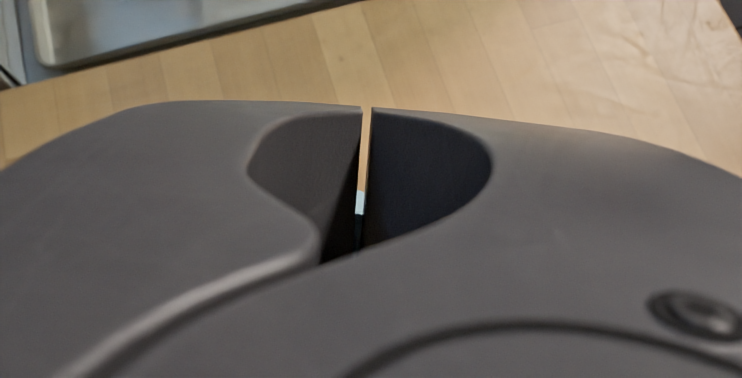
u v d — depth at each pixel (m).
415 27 0.535
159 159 0.051
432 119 0.079
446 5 0.543
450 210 0.074
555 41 0.530
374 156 0.093
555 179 0.054
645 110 0.508
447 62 0.523
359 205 0.129
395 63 0.523
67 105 0.509
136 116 0.063
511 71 0.520
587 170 0.057
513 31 0.534
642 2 0.544
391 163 0.088
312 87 0.515
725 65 0.522
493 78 0.518
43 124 0.504
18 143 0.498
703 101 0.511
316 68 0.521
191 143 0.055
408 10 0.541
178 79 0.518
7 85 0.523
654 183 0.055
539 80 0.517
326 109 0.083
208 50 0.527
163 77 0.518
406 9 0.541
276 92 0.514
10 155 0.494
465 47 0.528
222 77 0.518
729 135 0.500
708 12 0.540
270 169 0.066
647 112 0.507
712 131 0.501
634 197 0.051
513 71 0.520
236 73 0.520
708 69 0.521
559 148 0.064
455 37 0.532
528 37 0.532
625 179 0.055
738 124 0.504
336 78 0.518
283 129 0.069
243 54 0.526
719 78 0.518
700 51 0.527
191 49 0.528
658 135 0.500
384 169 0.090
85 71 0.521
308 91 0.514
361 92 0.514
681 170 0.059
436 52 0.527
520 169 0.056
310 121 0.077
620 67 0.522
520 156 0.060
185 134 0.058
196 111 0.068
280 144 0.068
